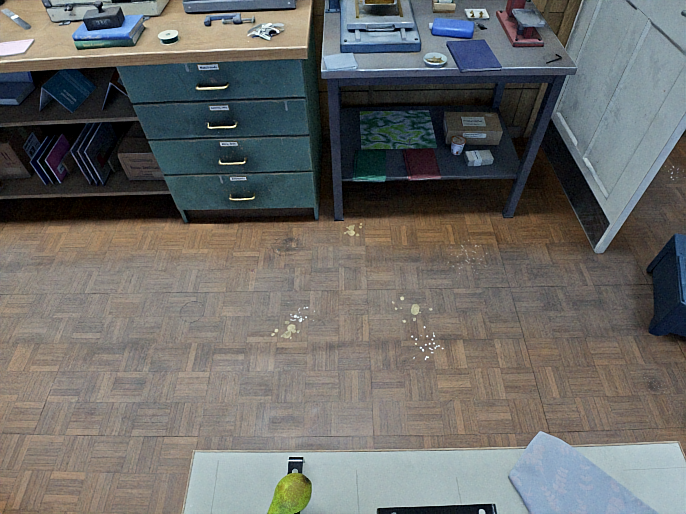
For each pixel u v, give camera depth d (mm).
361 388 1664
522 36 1658
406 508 710
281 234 2156
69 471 1496
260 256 2074
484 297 1901
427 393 1644
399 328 1818
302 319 1857
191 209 2122
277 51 1486
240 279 1994
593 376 1664
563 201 2249
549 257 2026
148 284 1989
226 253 2090
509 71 1562
